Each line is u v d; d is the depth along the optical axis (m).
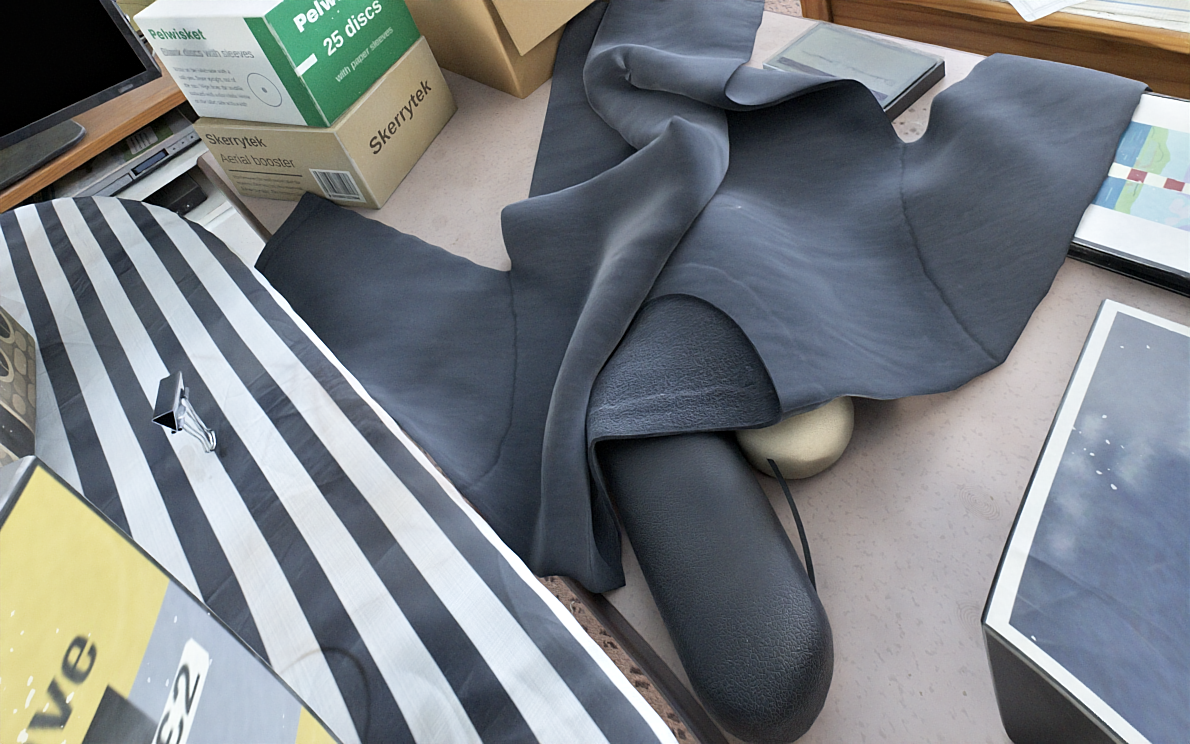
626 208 0.490
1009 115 0.476
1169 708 0.229
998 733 0.276
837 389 0.338
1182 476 0.263
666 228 0.430
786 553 0.301
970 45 0.672
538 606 0.293
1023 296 0.390
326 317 0.536
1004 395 0.360
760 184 0.510
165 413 0.366
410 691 0.280
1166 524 0.255
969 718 0.279
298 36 0.562
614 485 0.350
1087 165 0.432
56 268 0.589
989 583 0.304
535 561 0.342
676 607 0.298
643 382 0.376
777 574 0.293
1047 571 0.251
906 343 0.385
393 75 0.640
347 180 0.616
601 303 0.405
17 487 0.168
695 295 0.405
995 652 0.248
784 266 0.417
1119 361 0.296
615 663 0.930
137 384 0.457
